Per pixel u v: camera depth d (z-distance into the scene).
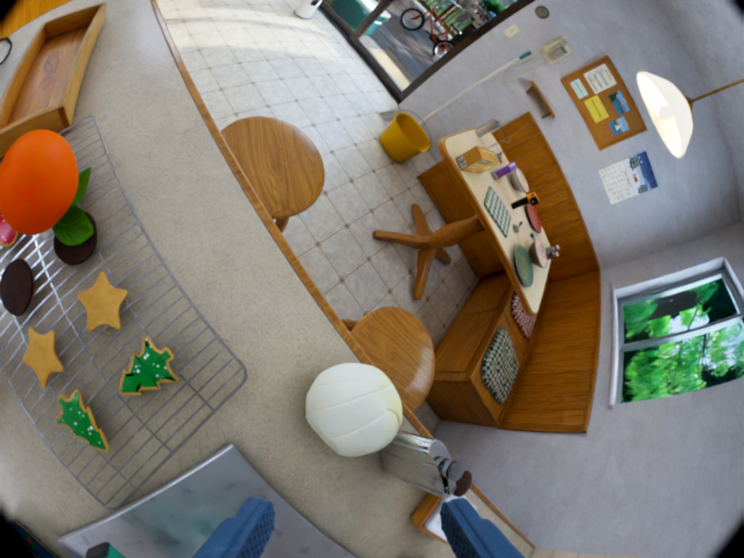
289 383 0.297
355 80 1.984
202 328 0.254
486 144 1.303
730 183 0.677
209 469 0.200
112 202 0.199
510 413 1.307
